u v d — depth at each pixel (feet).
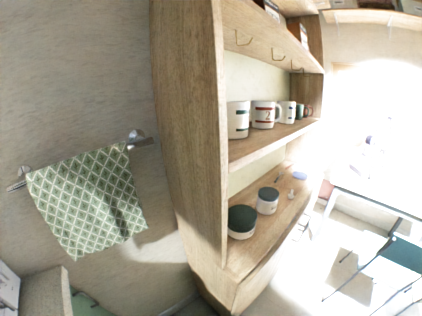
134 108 1.140
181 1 0.565
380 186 2.272
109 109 1.005
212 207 0.956
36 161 0.685
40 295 0.465
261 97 2.121
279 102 1.831
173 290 2.192
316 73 2.187
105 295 1.278
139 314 1.776
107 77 0.912
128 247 1.414
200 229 1.233
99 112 0.959
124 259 1.405
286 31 0.889
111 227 0.936
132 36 0.905
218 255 1.137
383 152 2.745
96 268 1.171
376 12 1.204
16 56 0.344
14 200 0.557
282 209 1.886
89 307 0.893
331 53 3.431
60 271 0.771
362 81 2.964
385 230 3.049
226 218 0.949
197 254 1.571
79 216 0.773
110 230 0.941
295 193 2.172
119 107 1.055
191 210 1.243
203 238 1.253
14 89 0.427
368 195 2.230
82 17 0.577
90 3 0.554
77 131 0.879
